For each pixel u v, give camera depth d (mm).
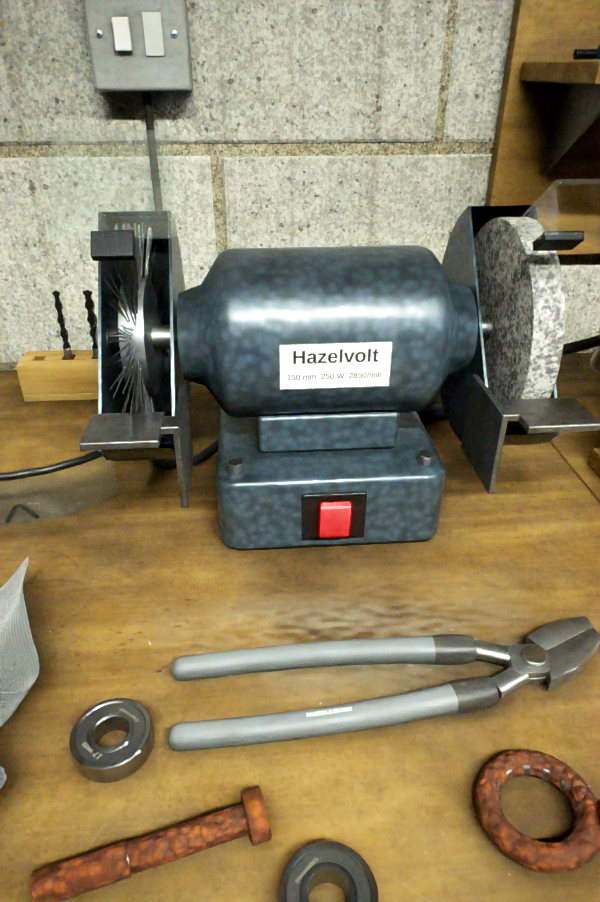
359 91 613
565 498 509
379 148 644
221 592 419
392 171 653
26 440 589
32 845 283
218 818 278
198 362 419
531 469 546
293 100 613
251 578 430
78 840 285
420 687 355
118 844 271
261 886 269
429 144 645
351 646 362
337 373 403
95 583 426
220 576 432
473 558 448
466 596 416
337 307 393
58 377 645
